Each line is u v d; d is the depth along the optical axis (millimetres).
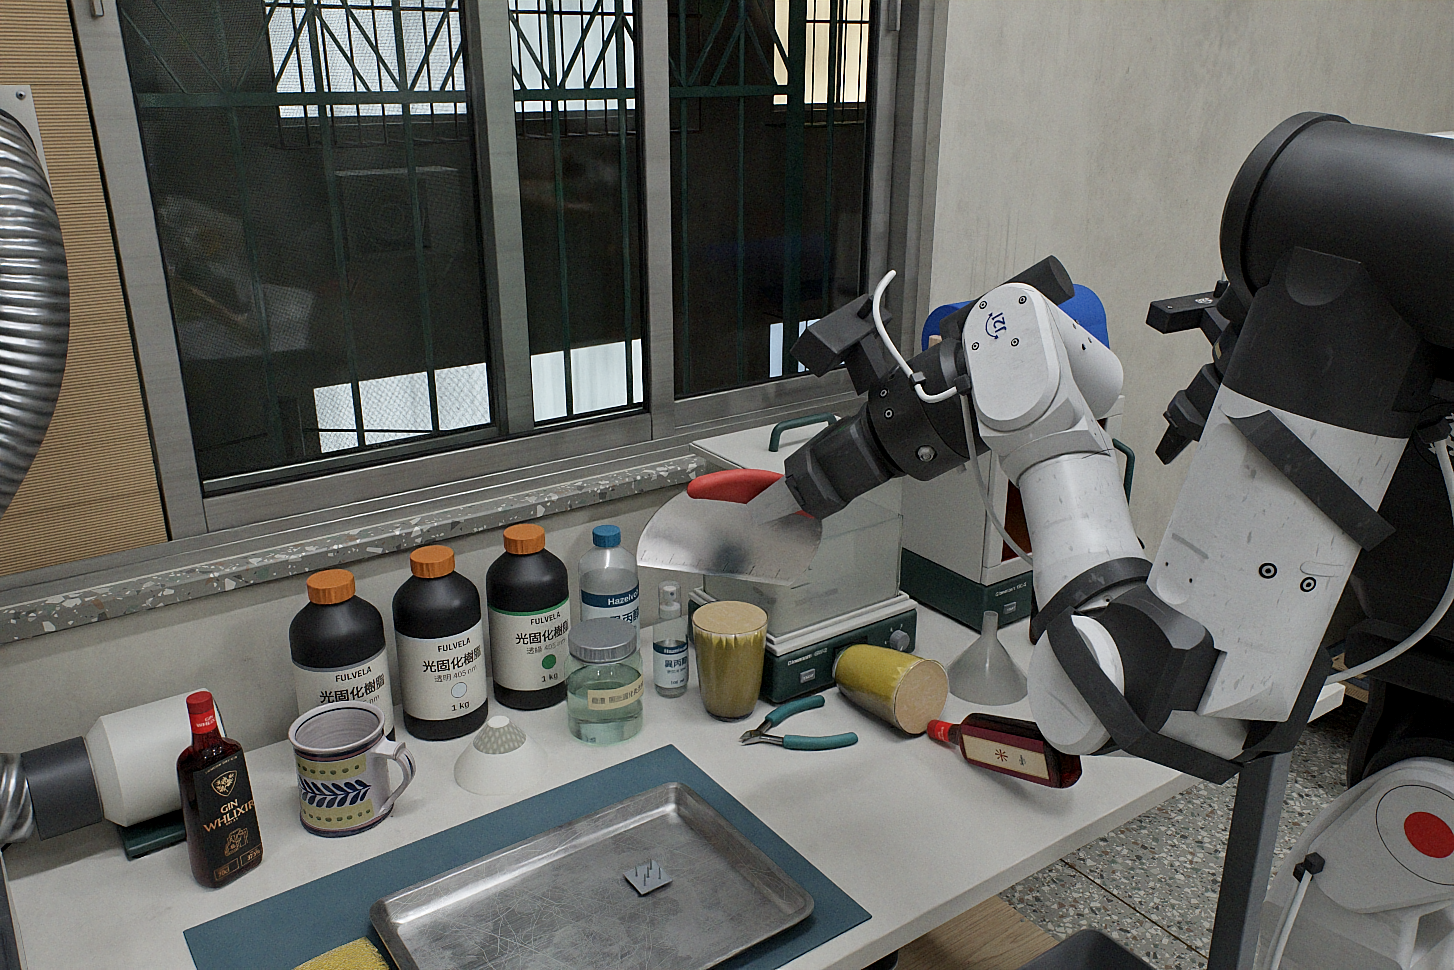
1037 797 1164
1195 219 1962
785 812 1139
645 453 1481
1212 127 1917
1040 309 778
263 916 1001
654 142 1369
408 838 1102
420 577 1217
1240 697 606
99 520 1143
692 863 1060
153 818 1110
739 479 941
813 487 881
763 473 947
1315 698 638
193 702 992
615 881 1038
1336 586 595
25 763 1037
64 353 945
